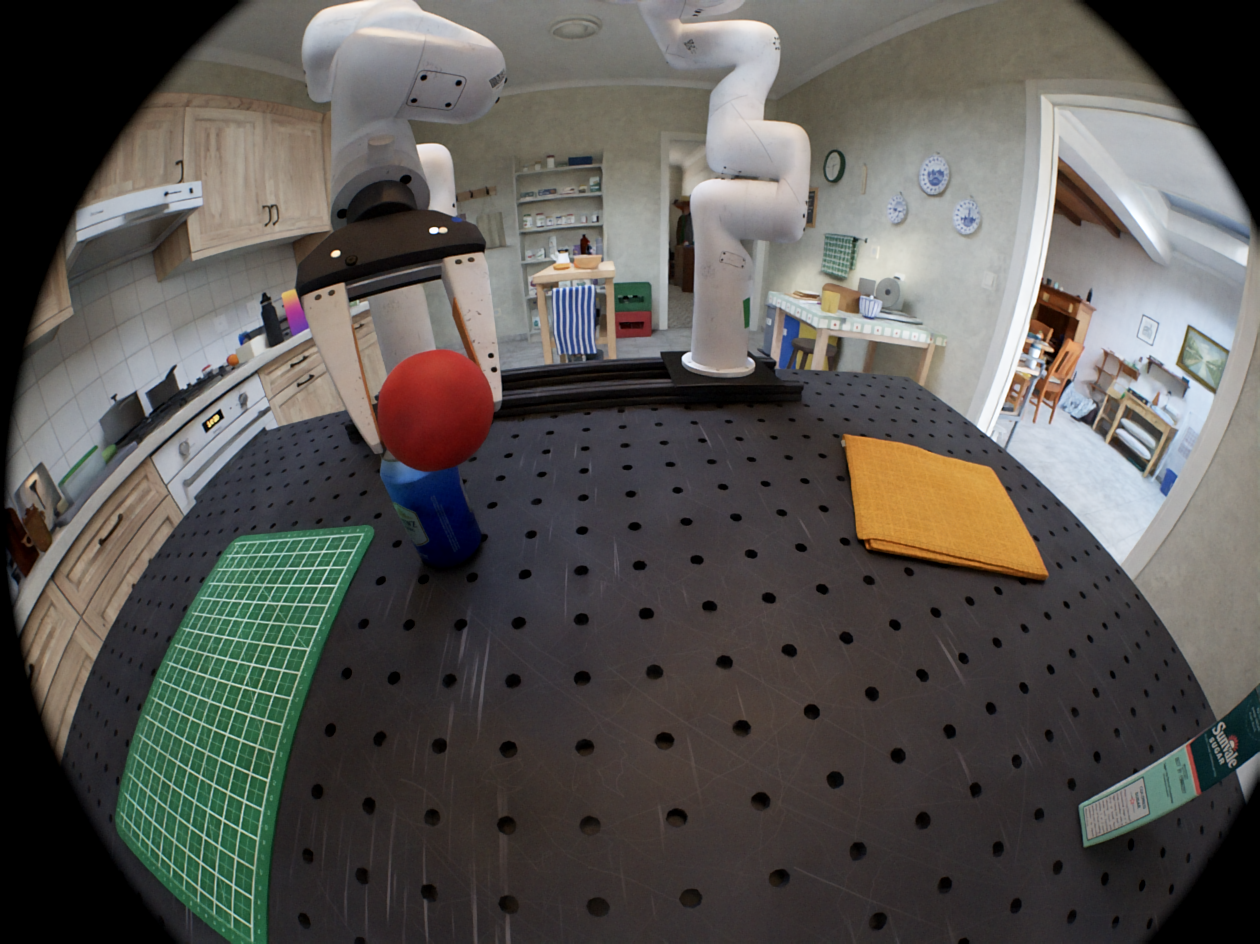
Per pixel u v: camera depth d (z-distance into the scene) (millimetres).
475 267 190
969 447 528
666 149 2713
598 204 3020
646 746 215
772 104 2407
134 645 157
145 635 176
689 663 263
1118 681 182
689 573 330
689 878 149
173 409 582
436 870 135
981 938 75
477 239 189
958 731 199
